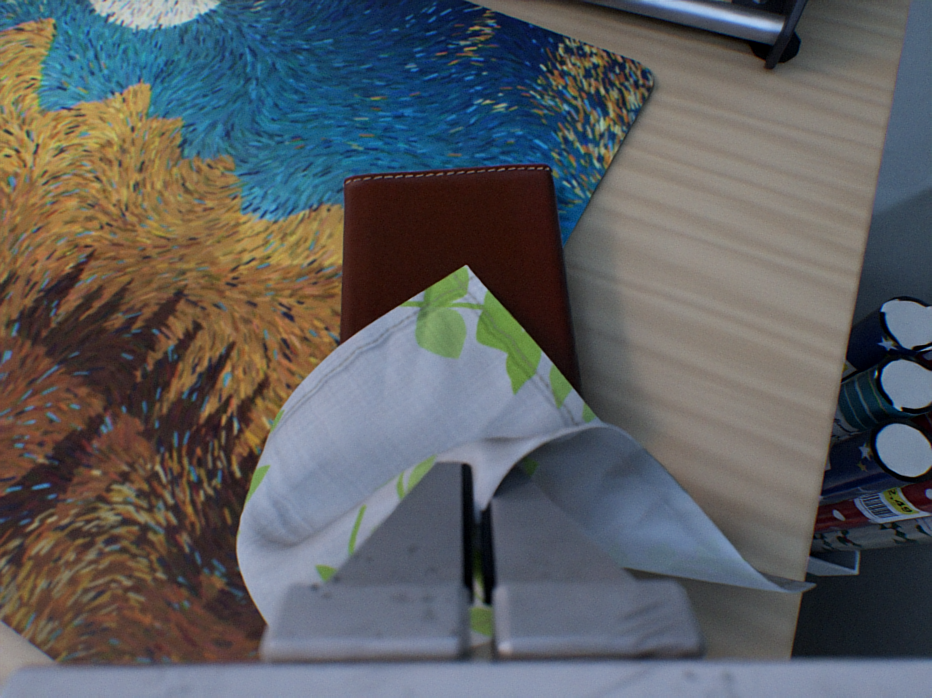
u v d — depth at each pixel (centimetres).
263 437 21.5
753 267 23.4
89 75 28.5
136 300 23.8
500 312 20.2
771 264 23.5
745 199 24.6
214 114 27.2
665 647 7.7
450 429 19.3
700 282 23.3
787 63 27.2
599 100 26.5
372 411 19.5
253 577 17.1
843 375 48.2
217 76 28.1
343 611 8.1
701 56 27.5
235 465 21.2
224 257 24.4
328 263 24.1
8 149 27.0
